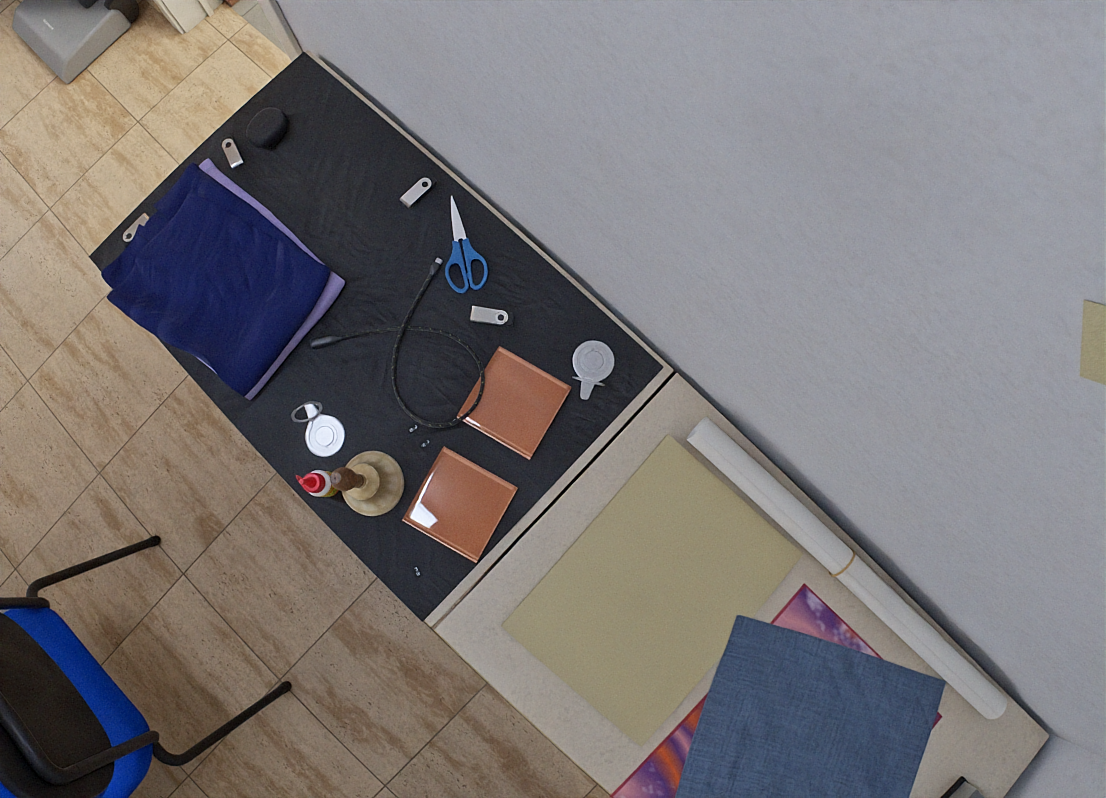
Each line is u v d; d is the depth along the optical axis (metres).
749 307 0.578
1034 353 0.338
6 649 0.915
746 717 0.789
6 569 1.524
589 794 1.465
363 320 0.859
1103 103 0.210
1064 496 0.410
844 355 0.513
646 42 0.390
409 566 0.815
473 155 0.806
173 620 1.513
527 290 0.866
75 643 1.094
